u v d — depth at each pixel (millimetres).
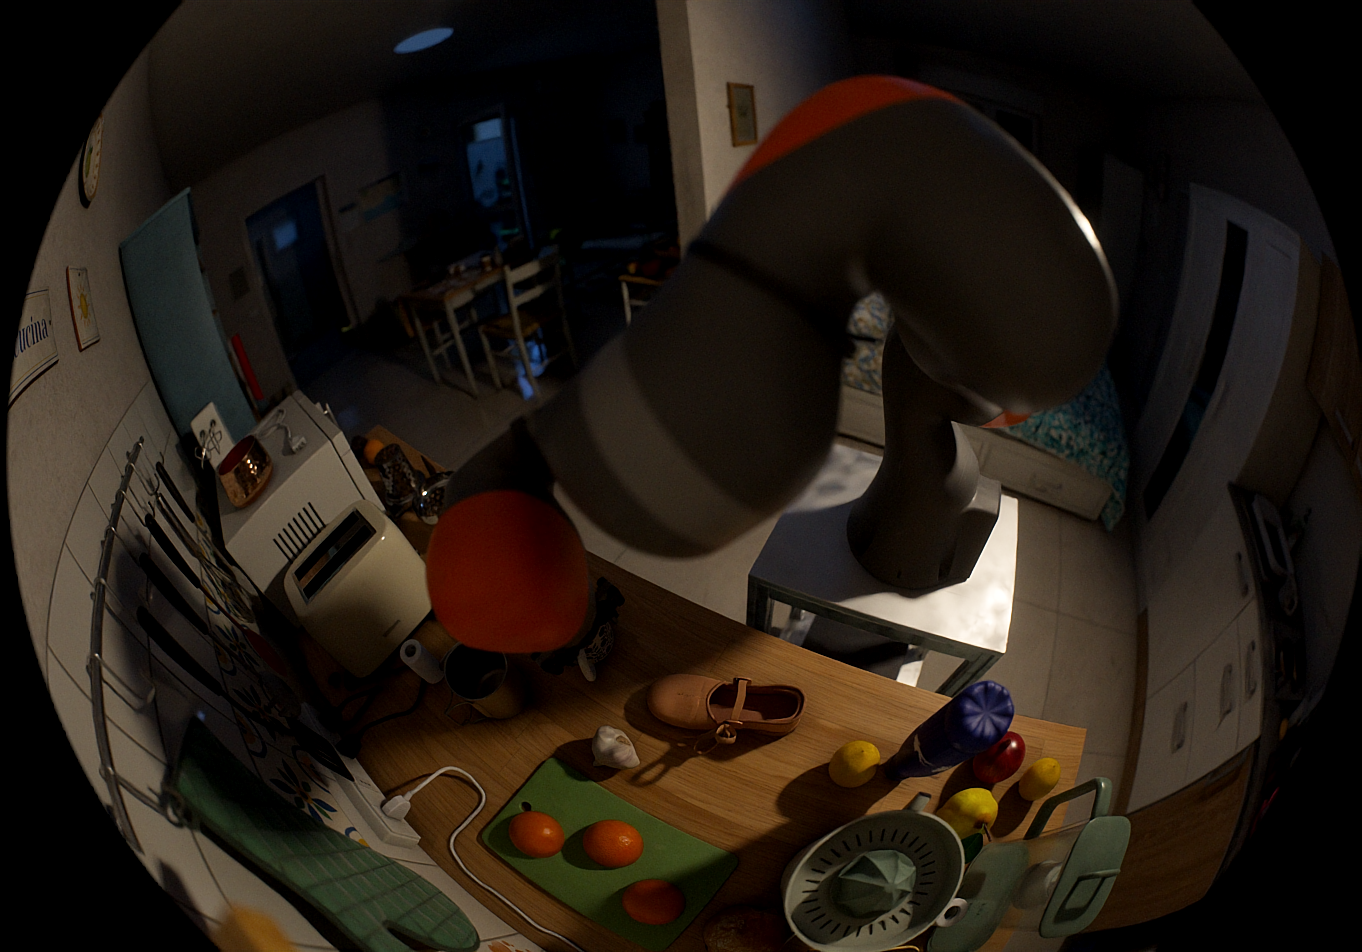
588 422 232
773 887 352
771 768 493
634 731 550
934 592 690
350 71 1592
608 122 5195
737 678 548
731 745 526
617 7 2265
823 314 204
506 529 298
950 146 141
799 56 1614
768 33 1319
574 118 5169
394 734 513
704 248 210
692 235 1530
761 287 199
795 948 267
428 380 3163
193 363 564
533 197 5274
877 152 163
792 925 208
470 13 1578
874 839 286
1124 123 1610
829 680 583
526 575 283
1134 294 2331
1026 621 1364
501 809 445
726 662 625
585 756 520
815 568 762
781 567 772
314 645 620
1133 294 2354
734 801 461
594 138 5323
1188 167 831
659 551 248
